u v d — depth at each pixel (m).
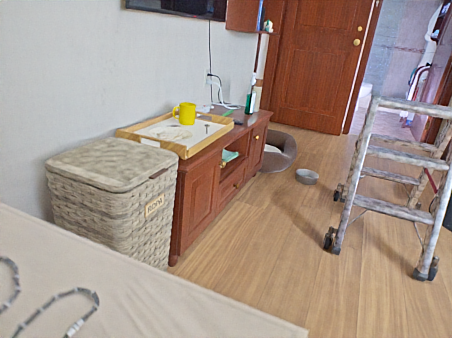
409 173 2.860
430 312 1.357
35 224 0.378
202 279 1.401
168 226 1.248
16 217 0.386
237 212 1.941
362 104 5.578
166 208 1.187
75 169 0.977
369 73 6.352
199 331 0.270
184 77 1.881
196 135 1.502
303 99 3.756
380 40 6.096
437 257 1.498
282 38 3.677
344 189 2.126
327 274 1.516
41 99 1.064
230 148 2.054
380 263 1.632
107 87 1.332
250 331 0.275
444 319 1.332
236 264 1.512
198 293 0.308
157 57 1.596
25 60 0.979
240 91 2.818
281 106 3.893
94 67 1.242
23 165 1.063
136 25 1.400
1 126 0.961
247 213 1.943
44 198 1.175
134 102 1.517
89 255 0.340
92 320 0.268
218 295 0.308
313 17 3.443
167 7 1.469
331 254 1.661
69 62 1.130
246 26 2.160
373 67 6.291
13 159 1.024
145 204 1.044
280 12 2.604
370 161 3.044
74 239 0.361
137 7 1.289
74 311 0.274
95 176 0.949
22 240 0.350
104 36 1.248
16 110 0.993
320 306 1.329
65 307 0.276
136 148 1.184
